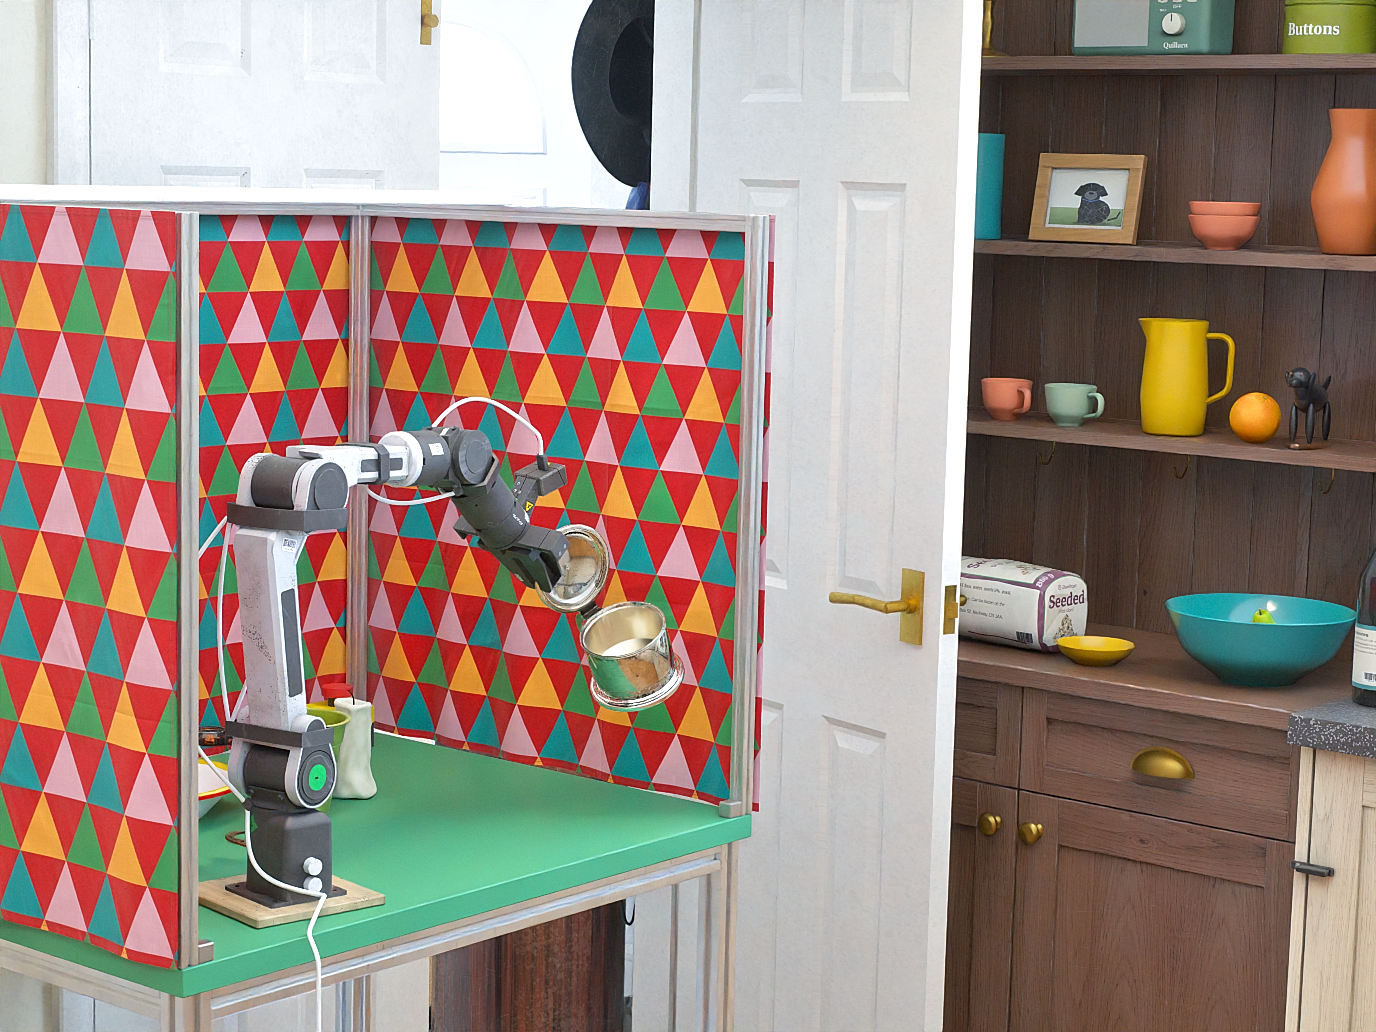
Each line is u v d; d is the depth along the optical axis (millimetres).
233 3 3393
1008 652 4102
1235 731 3776
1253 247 4102
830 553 3931
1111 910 3942
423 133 3669
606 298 3185
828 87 3867
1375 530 4057
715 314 3081
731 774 3088
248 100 3422
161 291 2366
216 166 3393
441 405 3382
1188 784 3841
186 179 3366
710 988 3105
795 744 4020
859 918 3925
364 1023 3524
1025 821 4016
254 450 3334
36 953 2604
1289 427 3952
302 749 2621
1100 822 3932
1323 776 3544
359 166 3583
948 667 3760
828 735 3964
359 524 3455
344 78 3549
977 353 4489
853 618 3892
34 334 2486
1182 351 4063
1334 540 4102
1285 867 3744
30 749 2546
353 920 2620
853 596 3795
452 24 5333
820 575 3948
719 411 3088
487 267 3306
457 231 3331
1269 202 4126
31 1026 3309
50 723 2528
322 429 3429
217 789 2945
